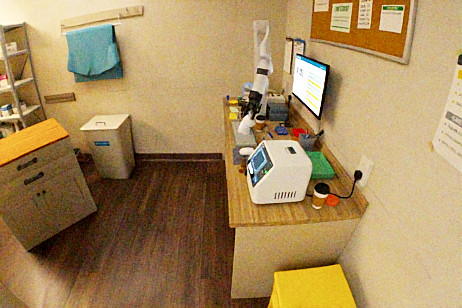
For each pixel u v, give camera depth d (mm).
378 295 665
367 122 844
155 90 2187
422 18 464
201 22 1863
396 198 656
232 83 2168
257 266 1026
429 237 480
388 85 689
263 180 848
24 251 1356
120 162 2167
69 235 1580
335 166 1104
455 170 410
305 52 1494
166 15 1817
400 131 643
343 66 1005
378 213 754
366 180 837
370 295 715
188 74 2114
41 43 1835
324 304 700
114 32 1809
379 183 762
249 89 1241
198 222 1800
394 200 666
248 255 971
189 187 2191
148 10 1783
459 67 370
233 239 1650
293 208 902
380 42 682
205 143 2510
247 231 879
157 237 1650
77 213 1711
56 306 1043
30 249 1387
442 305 363
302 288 773
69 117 2299
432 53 459
